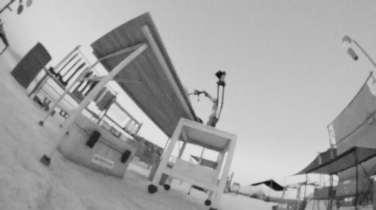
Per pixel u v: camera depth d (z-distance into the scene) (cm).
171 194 100.8
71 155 41.1
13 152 10.9
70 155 40.8
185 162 90.0
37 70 104.4
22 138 19.1
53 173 21.8
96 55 80.8
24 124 27.0
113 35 62.0
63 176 25.2
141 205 43.8
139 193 60.5
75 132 44.6
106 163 60.4
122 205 34.4
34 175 13.6
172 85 81.4
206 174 85.0
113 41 66.5
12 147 11.5
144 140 303.5
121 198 40.2
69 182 25.0
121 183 61.3
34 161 17.6
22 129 22.7
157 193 81.7
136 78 95.1
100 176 50.8
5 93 22.3
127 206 35.8
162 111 130.8
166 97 103.9
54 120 100.0
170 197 86.3
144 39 59.8
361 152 59.4
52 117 105.8
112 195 38.0
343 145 129.4
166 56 66.2
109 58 83.3
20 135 18.9
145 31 51.4
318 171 133.7
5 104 18.0
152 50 65.3
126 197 44.3
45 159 21.7
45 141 35.5
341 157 78.6
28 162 14.7
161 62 66.7
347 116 129.0
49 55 117.1
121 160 70.1
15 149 12.4
